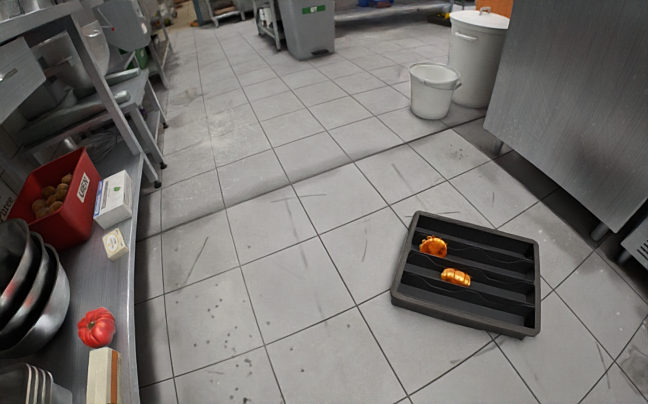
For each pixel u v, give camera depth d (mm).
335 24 3192
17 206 743
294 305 851
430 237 883
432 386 642
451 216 1036
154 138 1385
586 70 652
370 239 1002
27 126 989
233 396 663
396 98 1705
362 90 1812
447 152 1301
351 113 1611
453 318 735
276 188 1229
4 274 552
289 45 2395
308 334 782
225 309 853
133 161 1113
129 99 1146
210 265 975
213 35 3537
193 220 1138
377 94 1758
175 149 1535
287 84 1983
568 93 739
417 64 1504
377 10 2765
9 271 562
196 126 1694
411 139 1393
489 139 1352
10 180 935
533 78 843
